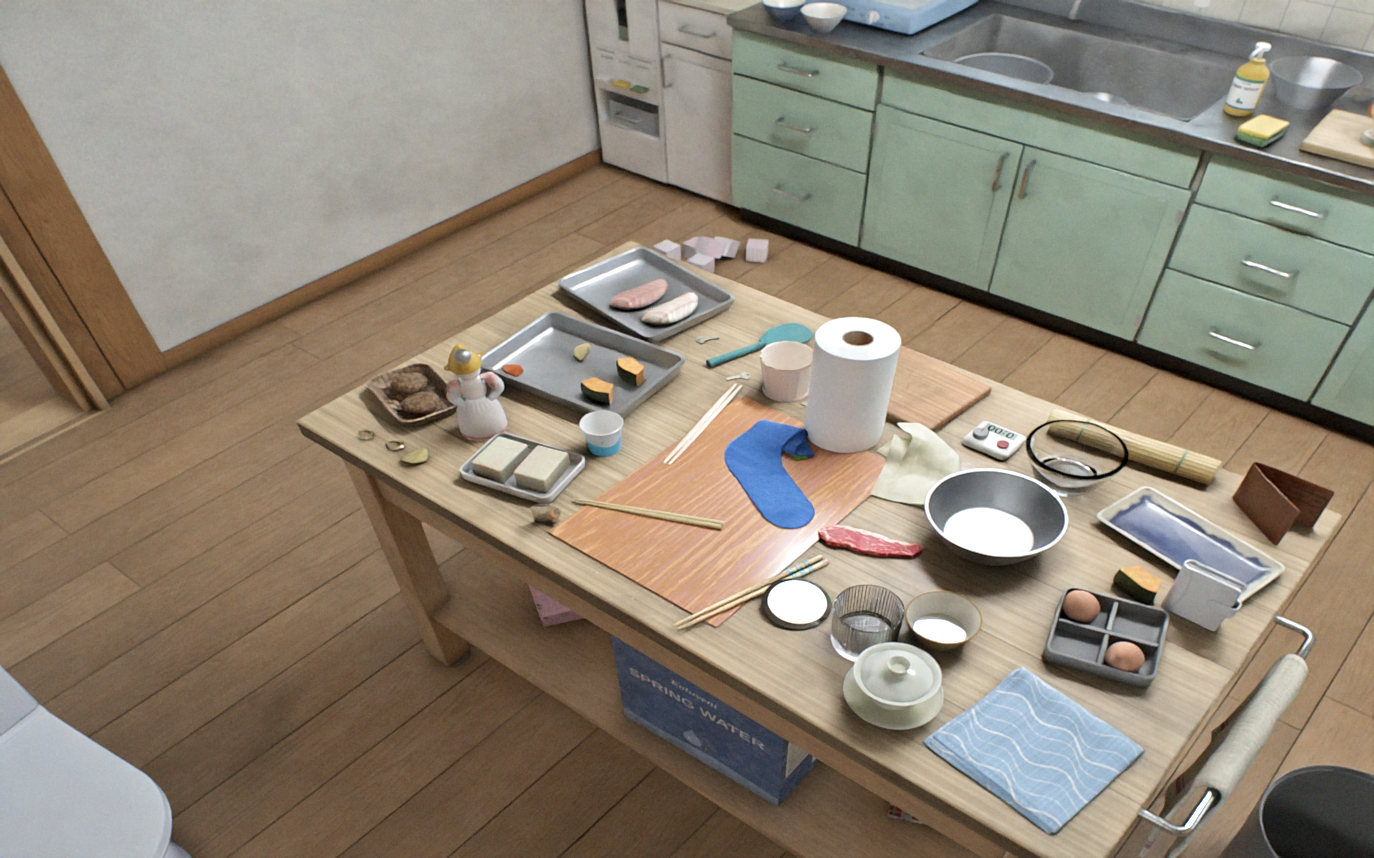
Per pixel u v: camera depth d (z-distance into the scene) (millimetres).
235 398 3089
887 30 3052
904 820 1861
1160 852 2035
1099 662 1370
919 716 1330
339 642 2433
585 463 1696
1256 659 2364
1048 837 1222
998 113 2854
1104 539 1561
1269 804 1857
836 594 1490
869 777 1442
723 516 1601
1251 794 2121
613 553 1549
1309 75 2716
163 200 2903
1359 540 2621
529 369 1874
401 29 3169
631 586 1506
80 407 3039
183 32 2696
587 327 1925
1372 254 2510
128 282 2955
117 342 3014
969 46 3114
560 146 3924
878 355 1555
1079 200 2878
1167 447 1645
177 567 2609
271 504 2766
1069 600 1416
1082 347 3214
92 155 2693
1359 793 1798
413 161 3465
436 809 2124
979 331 3282
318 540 2669
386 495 1886
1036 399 1799
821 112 3206
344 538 2672
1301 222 2555
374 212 3457
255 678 2363
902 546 1543
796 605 1464
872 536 1557
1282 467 2817
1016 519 1588
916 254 3344
